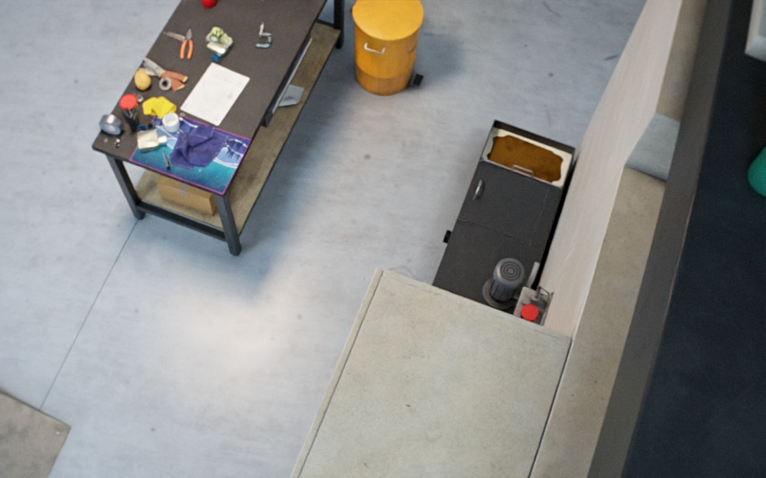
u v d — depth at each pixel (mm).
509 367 2372
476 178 4376
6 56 5109
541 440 2302
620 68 3826
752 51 2060
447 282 4144
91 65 5098
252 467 4192
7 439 4148
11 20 5224
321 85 5094
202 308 4510
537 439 2294
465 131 5007
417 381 2346
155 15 5265
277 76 4130
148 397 4307
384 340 2389
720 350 1759
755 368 1746
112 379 4335
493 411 2321
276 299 4548
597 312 2447
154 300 4516
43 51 5131
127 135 3969
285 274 4606
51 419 4219
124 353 4393
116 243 4636
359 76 5024
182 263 4606
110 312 4478
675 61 2451
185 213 4504
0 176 4772
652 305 1932
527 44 5284
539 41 5299
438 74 5161
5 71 5064
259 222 4721
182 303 4516
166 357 4395
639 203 2595
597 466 1883
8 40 5159
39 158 4828
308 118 4998
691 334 1771
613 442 1820
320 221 4738
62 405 4266
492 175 4387
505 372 2366
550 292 3501
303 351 4441
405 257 4674
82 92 5017
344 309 4541
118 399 4295
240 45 4197
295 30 4245
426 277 4633
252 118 4030
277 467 4198
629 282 2489
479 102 5093
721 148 1960
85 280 4543
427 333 2402
